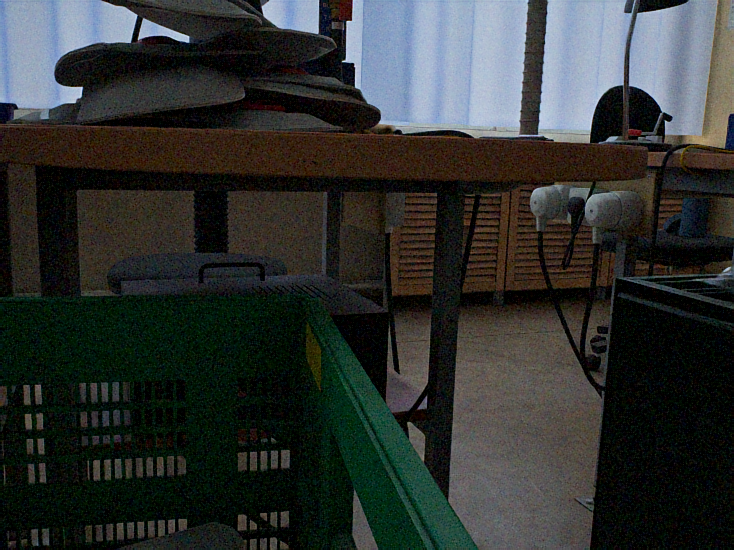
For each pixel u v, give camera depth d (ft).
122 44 1.660
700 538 2.221
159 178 2.723
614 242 7.804
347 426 0.922
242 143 1.324
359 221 4.468
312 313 1.330
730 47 12.091
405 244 10.503
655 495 2.397
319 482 1.195
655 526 2.402
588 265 11.744
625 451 2.528
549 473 5.471
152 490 1.471
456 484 5.242
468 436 6.127
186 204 10.295
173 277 5.566
